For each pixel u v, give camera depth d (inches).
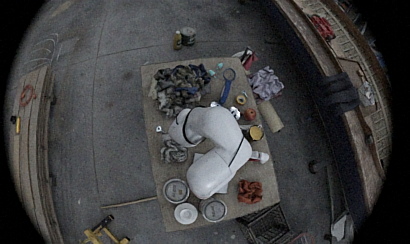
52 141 56.74
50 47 71.51
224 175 15.34
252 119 36.76
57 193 50.24
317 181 66.50
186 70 37.00
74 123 61.05
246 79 42.14
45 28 76.48
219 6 95.30
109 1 88.26
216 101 37.03
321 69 40.76
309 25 46.57
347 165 38.17
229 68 41.56
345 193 42.18
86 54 72.27
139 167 59.99
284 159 67.98
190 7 91.32
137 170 59.54
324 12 84.66
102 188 55.18
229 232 55.96
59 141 57.44
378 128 61.44
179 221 27.07
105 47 74.72
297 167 67.54
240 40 86.20
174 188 27.48
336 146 43.66
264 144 37.28
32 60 67.14
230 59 43.55
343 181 42.43
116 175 57.71
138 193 56.89
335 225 51.73
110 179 56.84
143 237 51.43
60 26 77.70
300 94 80.42
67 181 53.04
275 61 84.98
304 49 46.34
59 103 62.48
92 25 79.30
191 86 34.31
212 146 35.70
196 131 18.20
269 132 70.97
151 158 33.34
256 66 81.52
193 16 88.39
